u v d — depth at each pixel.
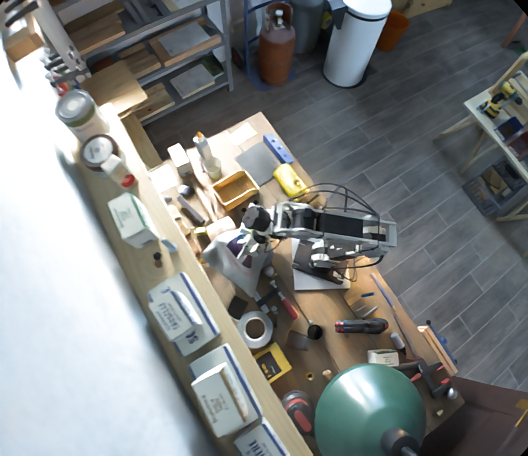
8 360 0.238
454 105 2.392
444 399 1.038
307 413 0.902
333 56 2.190
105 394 0.355
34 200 0.457
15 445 0.187
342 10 1.810
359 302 1.140
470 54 2.586
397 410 0.398
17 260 0.329
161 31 1.929
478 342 1.848
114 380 0.394
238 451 0.548
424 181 2.177
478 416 1.071
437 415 1.021
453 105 2.392
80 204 0.667
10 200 0.381
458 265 1.997
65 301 0.387
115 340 0.465
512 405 0.958
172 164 1.302
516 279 1.969
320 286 1.148
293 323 1.118
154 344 0.628
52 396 0.267
